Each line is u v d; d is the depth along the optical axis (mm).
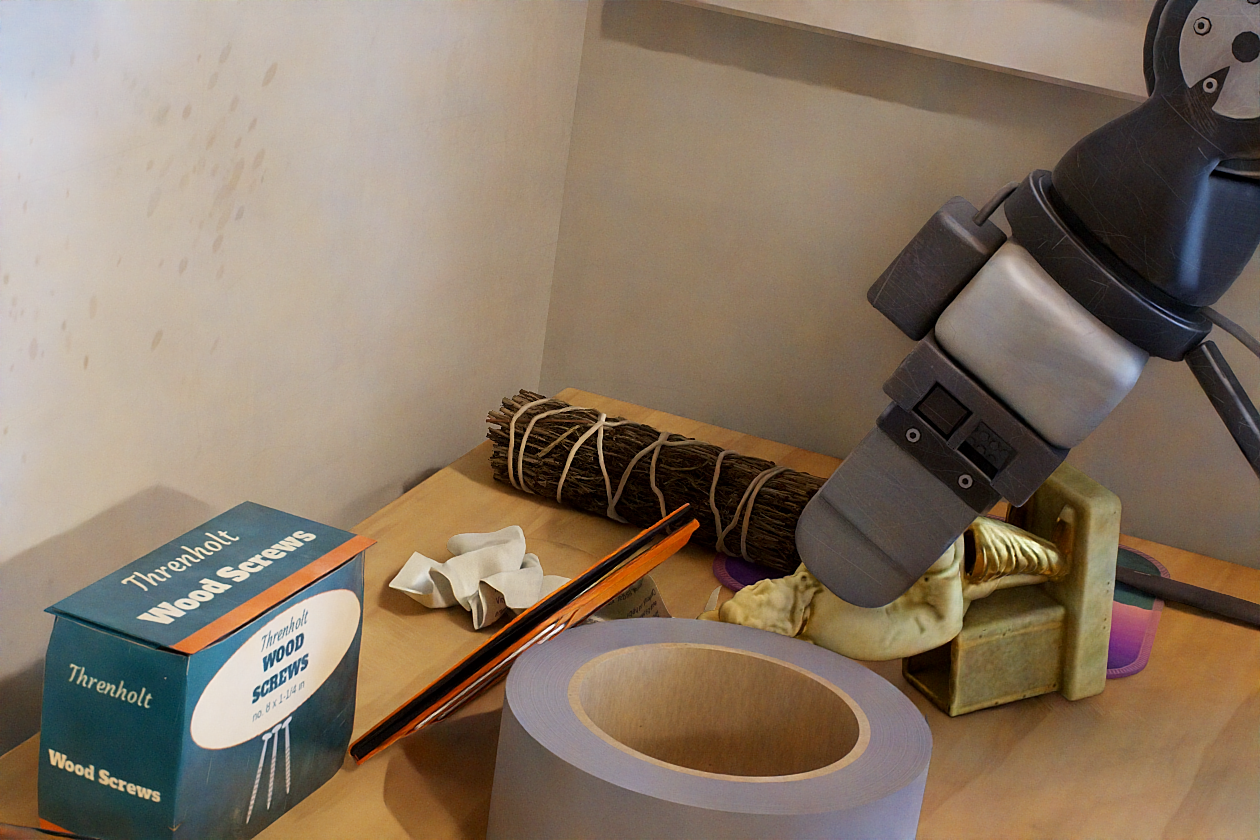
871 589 813
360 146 926
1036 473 778
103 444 815
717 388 1109
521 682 737
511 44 1024
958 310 774
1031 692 875
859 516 807
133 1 768
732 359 1103
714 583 941
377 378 987
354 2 895
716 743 783
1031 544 849
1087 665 871
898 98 1047
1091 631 866
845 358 1084
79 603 694
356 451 986
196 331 851
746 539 945
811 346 1089
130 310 810
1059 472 869
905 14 1019
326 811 756
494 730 815
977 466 791
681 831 687
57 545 804
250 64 840
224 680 696
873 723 742
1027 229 784
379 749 770
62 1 734
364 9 903
